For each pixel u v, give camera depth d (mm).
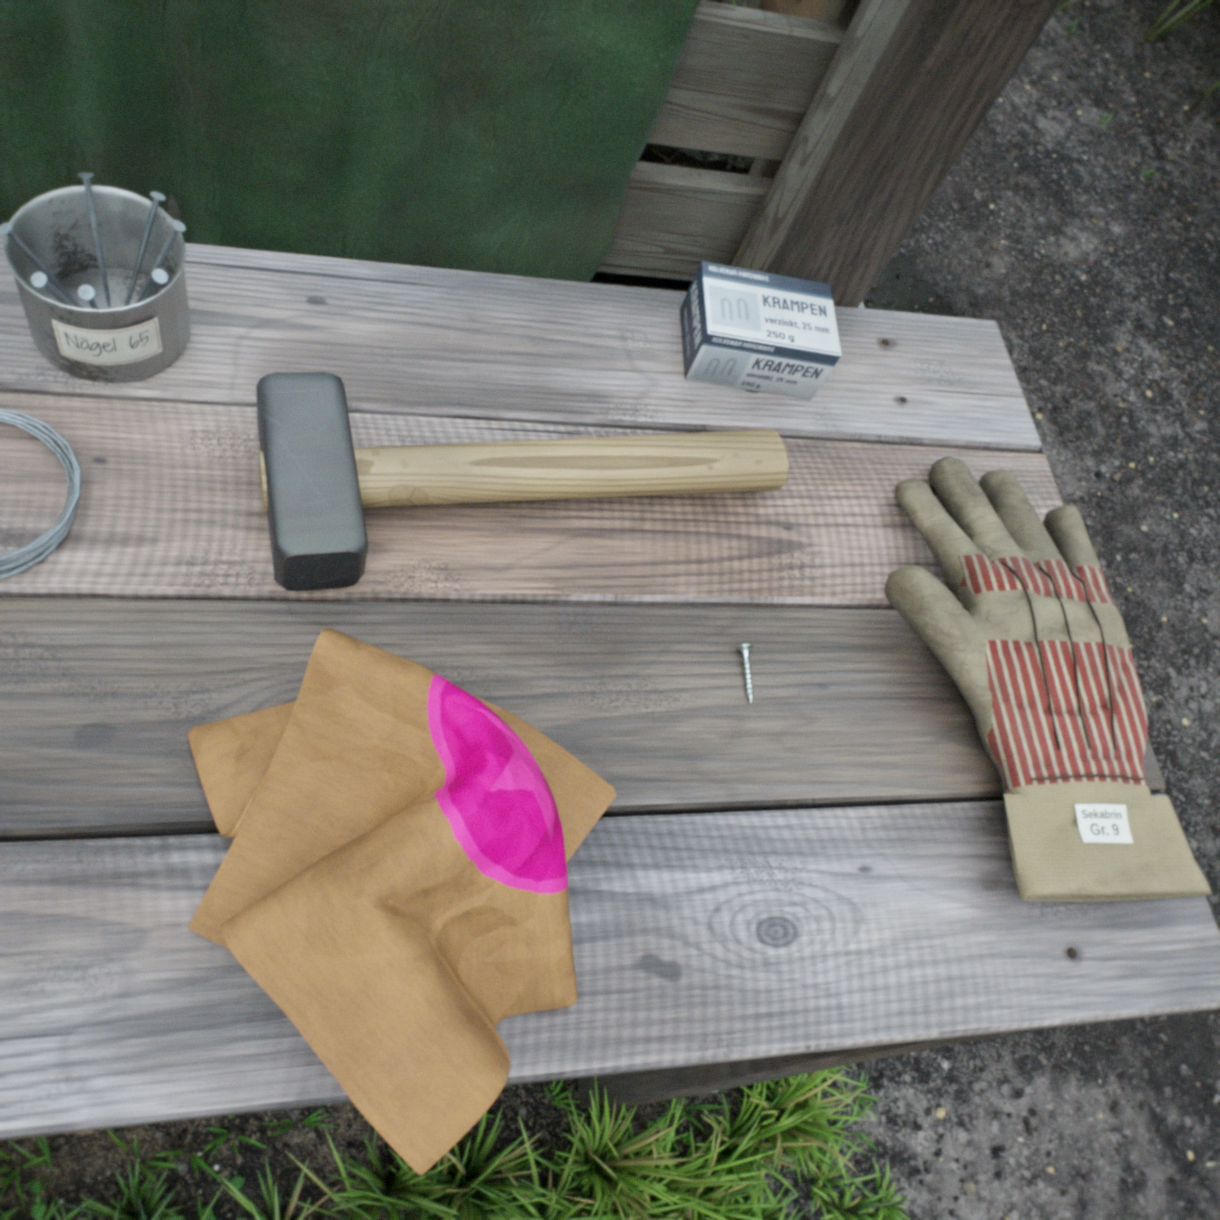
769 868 489
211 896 423
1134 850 514
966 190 2017
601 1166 1071
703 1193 1074
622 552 550
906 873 505
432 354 580
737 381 617
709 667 531
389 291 594
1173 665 1596
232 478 515
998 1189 1183
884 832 512
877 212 613
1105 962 508
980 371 679
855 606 576
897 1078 1213
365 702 425
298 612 492
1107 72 2330
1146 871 511
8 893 410
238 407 536
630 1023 443
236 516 506
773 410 621
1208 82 2432
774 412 621
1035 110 2204
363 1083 368
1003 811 533
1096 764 523
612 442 541
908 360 668
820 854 499
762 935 474
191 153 836
